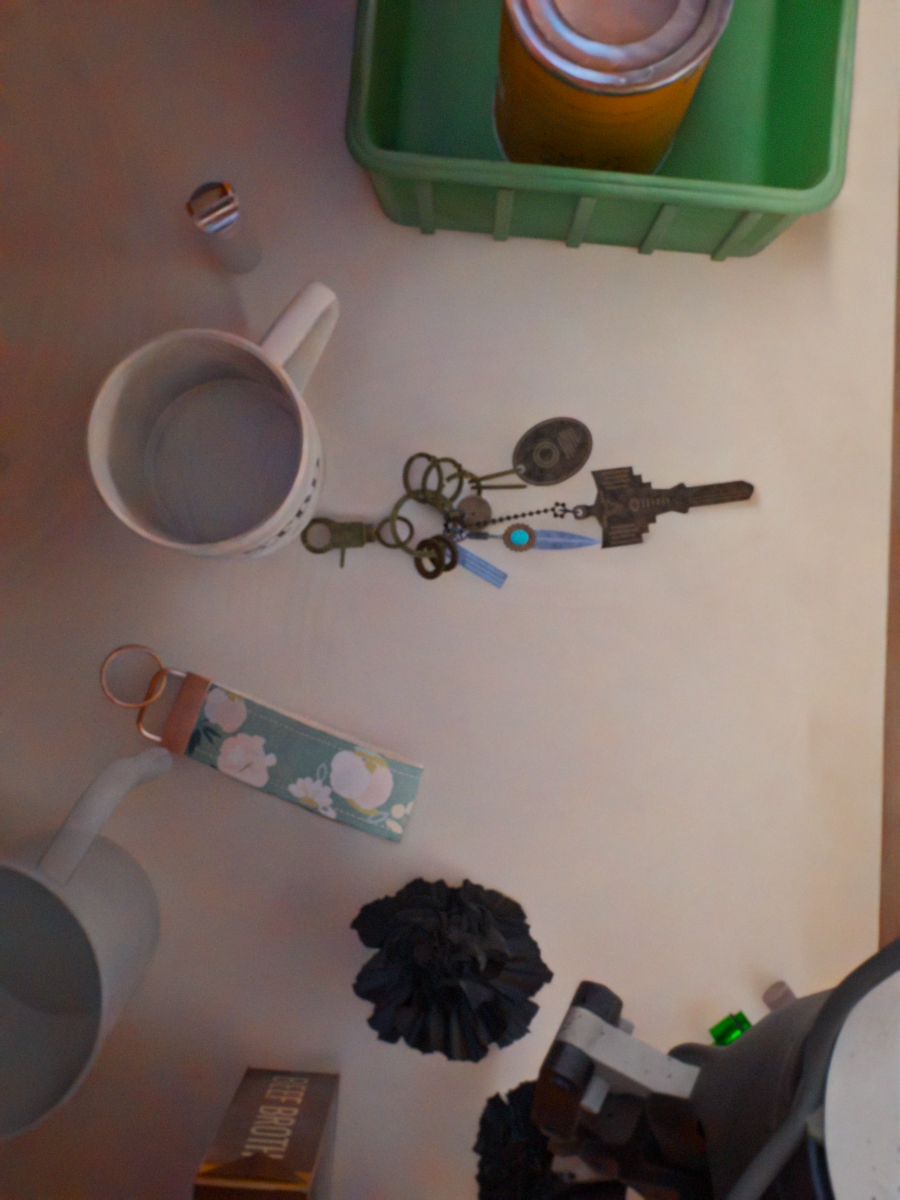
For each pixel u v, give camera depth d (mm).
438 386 511
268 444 495
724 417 511
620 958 501
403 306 512
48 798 504
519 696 506
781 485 509
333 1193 497
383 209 500
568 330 512
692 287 513
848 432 510
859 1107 216
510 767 505
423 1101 499
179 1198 497
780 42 507
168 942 502
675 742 505
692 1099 283
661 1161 324
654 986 501
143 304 512
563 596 508
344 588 508
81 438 510
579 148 454
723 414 511
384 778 485
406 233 514
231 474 494
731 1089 268
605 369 511
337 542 502
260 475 494
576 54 405
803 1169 233
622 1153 328
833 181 429
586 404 511
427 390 511
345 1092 499
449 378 511
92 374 511
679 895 502
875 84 517
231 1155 414
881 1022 222
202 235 470
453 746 505
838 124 429
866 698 506
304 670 506
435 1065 500
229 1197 395
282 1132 434
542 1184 461
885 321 512
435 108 512
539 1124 340
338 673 506
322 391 511
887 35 517
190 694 499
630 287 513
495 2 514
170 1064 500
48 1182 498
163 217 514
